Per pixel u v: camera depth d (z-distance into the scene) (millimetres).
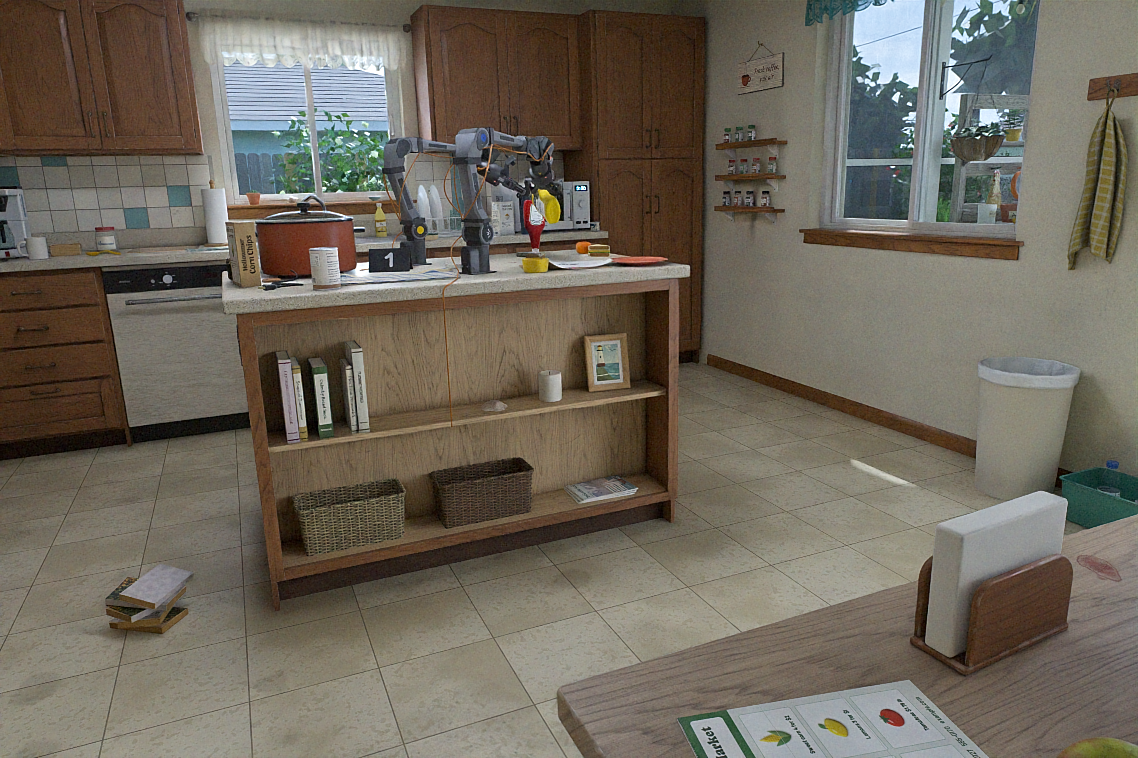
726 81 4574
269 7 4097
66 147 3601
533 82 4421
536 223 3059
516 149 2537
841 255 3882
